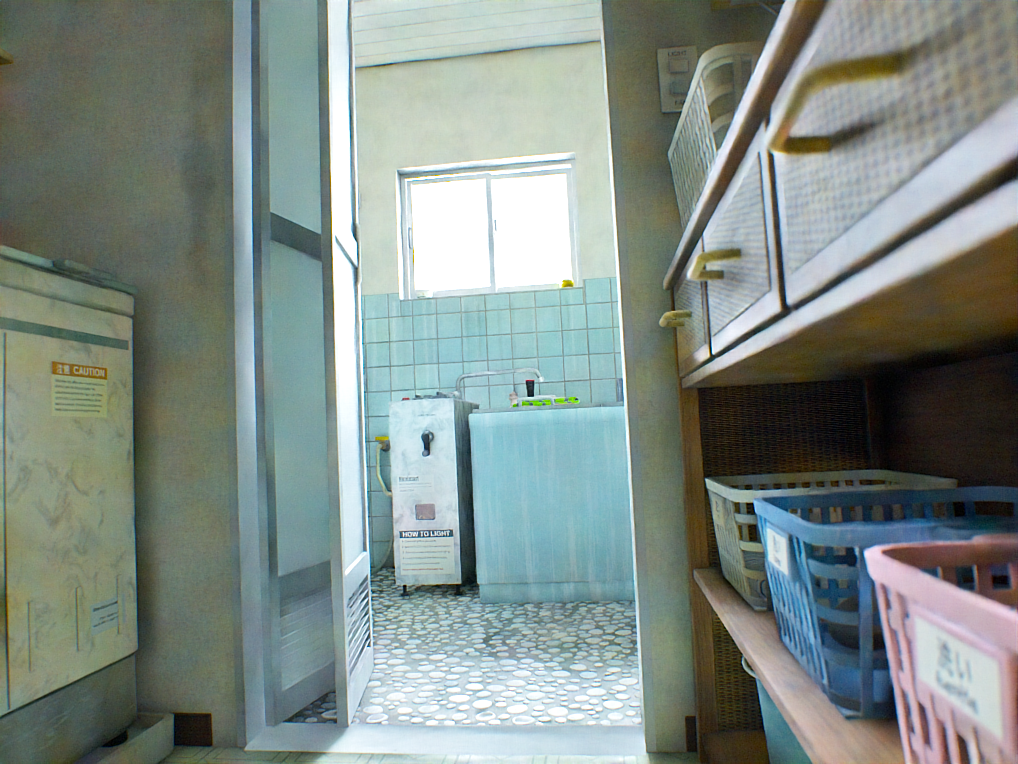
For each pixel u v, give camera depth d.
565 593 2.302
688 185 1.081
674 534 1.212
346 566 1.441
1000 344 0.657
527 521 2.325
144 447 1.343
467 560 2.577
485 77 3.179
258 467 1.382
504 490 2.341
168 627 1.313
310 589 1.490
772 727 0.976
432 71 3.212
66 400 1.118
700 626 1.151
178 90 1.386
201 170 1.367
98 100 1.407
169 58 1.393
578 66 3.129
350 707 1.353
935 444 0.960
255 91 1.436
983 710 0.300
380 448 3.040
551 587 2.309
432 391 3.109
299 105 1.589
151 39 1.401
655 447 1.226
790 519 0.608
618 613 2.119
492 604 2.312
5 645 0.966
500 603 2.322
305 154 1.602
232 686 1.290
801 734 0.532
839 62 0.304
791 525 0.608
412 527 2.477
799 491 0.859
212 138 1.369
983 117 0.237
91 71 1.414
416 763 1.192
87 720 1.119
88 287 1.180
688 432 1.175
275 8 1.518
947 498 0.761
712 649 1.147
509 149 3.142
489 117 3.164
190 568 1.315
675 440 1.222
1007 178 0.240
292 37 1.577
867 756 0.479
